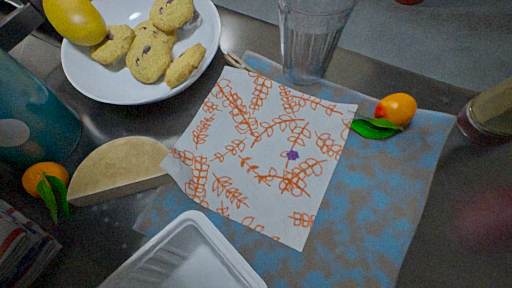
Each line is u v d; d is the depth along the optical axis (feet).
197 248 1.089
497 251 1.019
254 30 1.502
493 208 1.072
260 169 1.198
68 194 1.132
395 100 1.098
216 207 1.151
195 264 1.076
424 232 1.059
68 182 1.215
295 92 1.323
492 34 5.027
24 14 1.431
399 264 1.020
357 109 1.271
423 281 0.998
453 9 5.317
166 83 1.250
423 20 5.300
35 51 1.756
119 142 1.209
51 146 1.203
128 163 1.160
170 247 0.928
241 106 1.324
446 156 1.161
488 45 4.957
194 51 1.204
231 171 1.205
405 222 1.072
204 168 1.217
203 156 1.241
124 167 1.154
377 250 1.044
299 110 1.291
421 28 5.237
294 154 1.209
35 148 1.155
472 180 1.116
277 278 1.036
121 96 1.347
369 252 1.045
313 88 1.331
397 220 1.078
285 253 1.068
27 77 1.069
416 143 1.188
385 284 1.000
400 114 1.095
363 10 5.521
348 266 1.034
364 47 5.185
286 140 1.240
